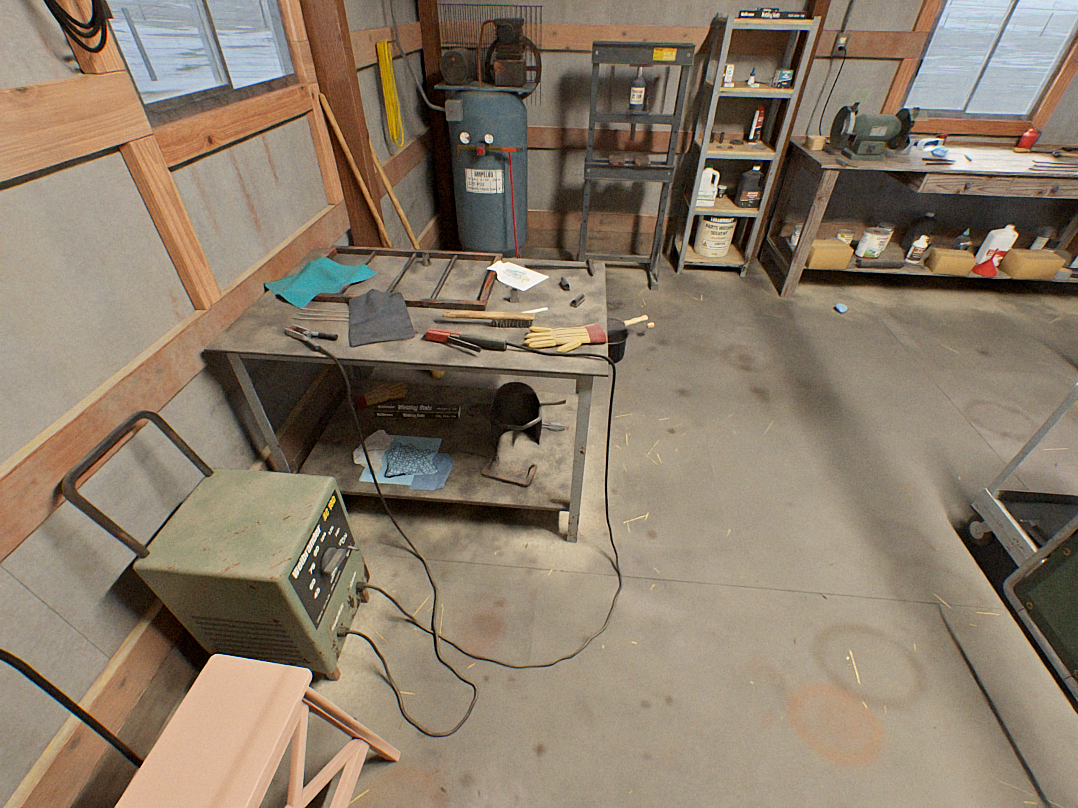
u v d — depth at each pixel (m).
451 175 3.912
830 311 3.464
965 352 3.086
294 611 1.255
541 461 2.044
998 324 3.358
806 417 2.588
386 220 3.001
